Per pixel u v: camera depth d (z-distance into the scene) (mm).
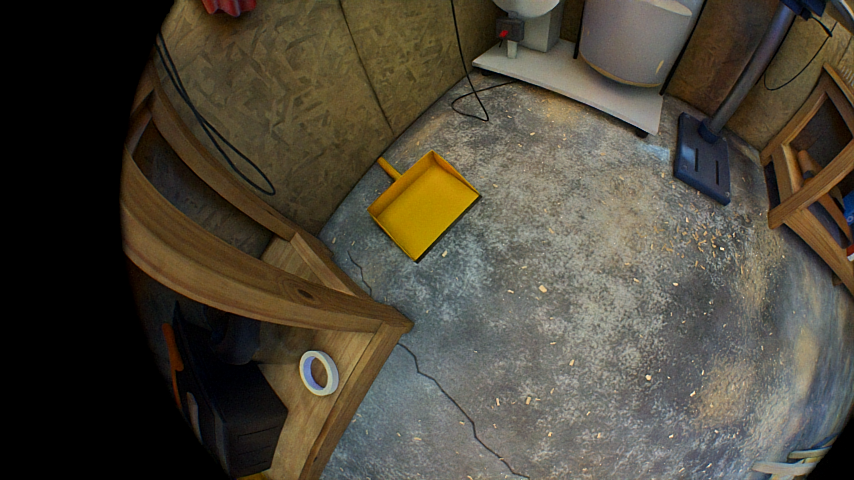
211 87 197
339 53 499
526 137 945
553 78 1011
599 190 843
